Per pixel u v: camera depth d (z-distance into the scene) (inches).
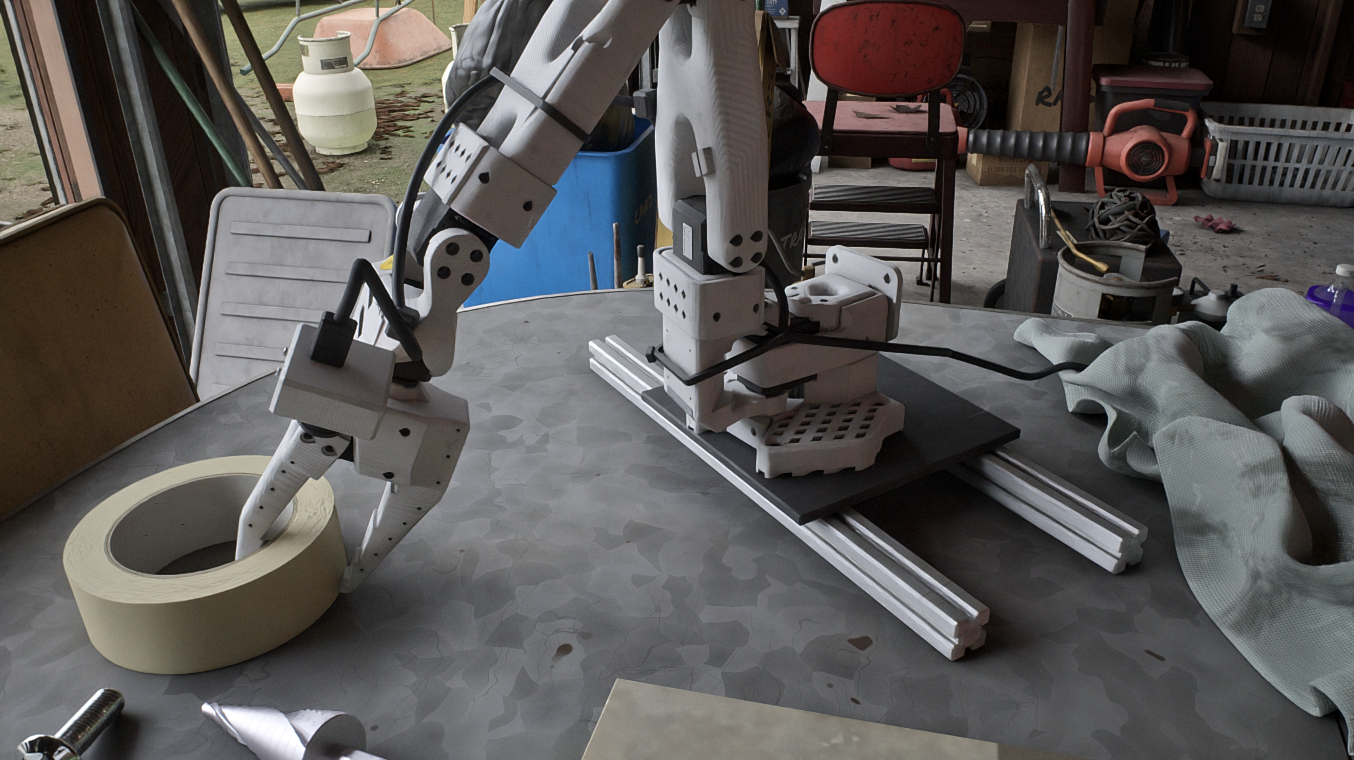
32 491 23.44
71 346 24.81
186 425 23.71
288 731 14.04
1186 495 19.37
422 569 18.83
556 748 15.00
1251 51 181.24
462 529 19.95
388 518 17.37
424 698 15.92
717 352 18.77
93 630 16.49
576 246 73.55
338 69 156.73
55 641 17.09
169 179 78.69
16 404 23.19
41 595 18.18
